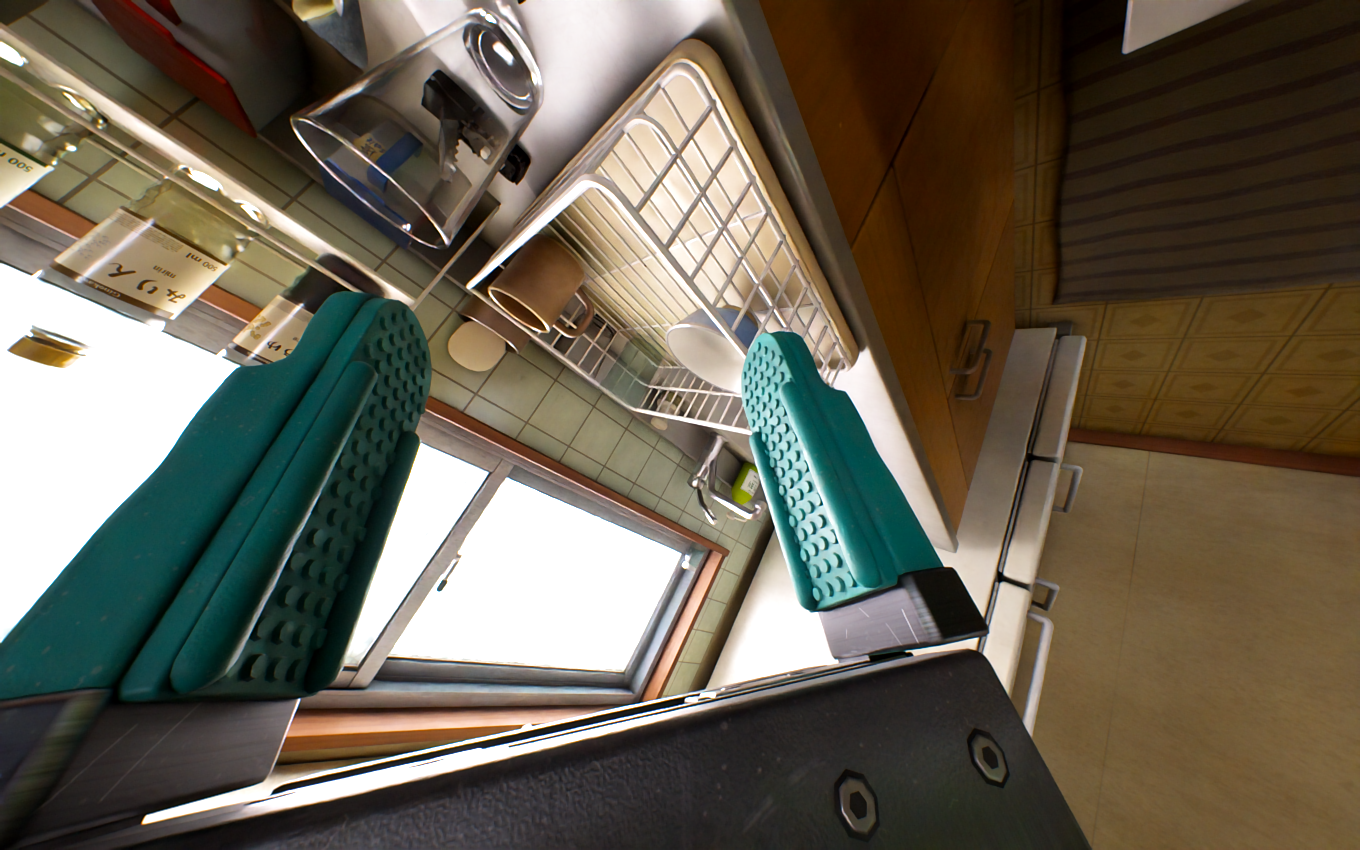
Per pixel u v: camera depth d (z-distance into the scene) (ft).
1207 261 2.557
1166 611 3.478
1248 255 2.431
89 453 1.365
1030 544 2.755
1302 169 2.023
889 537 0.212
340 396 0.191
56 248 1.227
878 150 1.086
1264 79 1.837
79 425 1.343
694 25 0.644
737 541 3.873
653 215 1.099
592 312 1.556
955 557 2.989
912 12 1.106
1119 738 3.278
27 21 1.067
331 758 1.813
